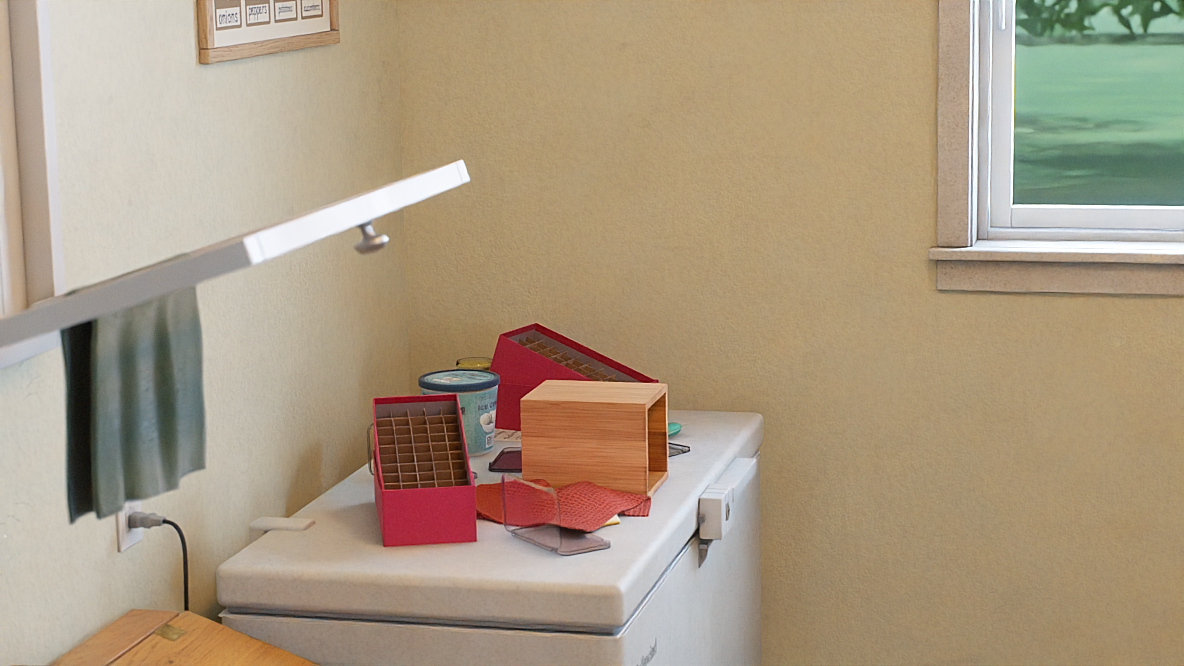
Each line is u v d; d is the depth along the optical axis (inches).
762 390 162.58
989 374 158.46
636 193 162.27
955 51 154.53
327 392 152.37
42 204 109.73
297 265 146.56
